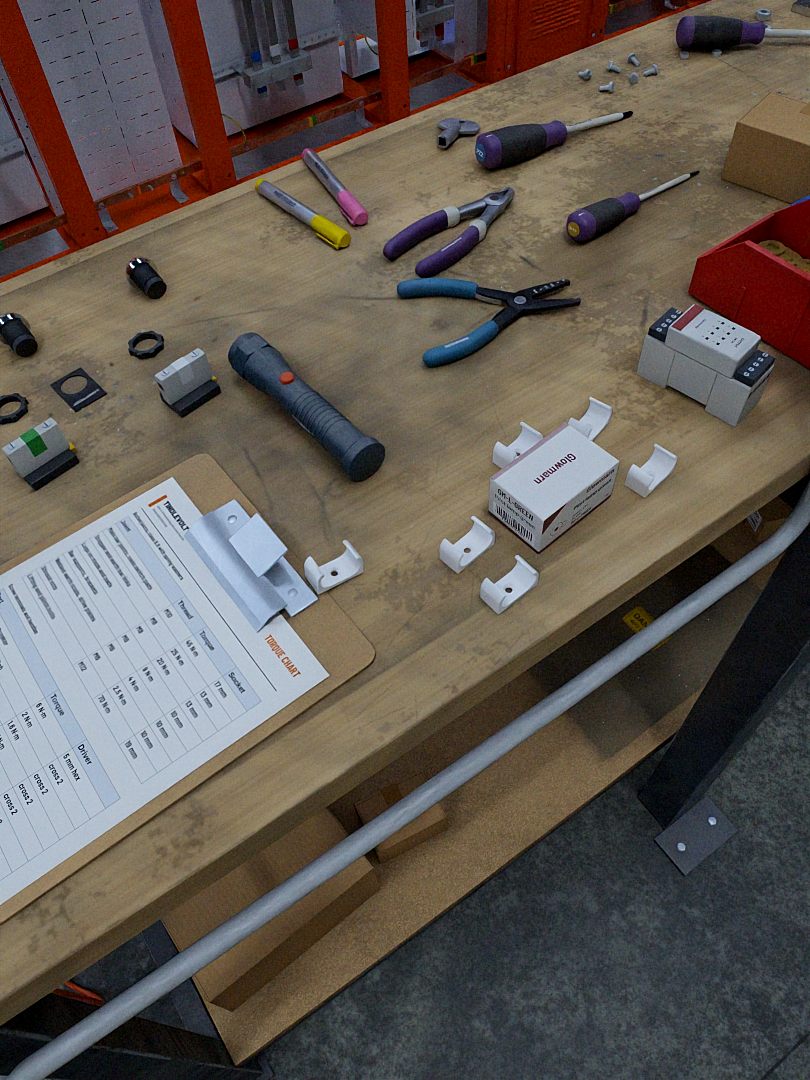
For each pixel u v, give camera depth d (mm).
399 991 1195
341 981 1030
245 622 532
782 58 951
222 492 598
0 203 2197
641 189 803
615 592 542
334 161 861
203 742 486
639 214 779
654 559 549
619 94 916
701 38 948
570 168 831
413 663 514
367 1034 1164
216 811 465
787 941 1204
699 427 616
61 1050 477
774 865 1269
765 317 649
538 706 592
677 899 1248
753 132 755
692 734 1071
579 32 2608
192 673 512
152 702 502
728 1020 1149
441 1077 1129
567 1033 1152
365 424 635
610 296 710
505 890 1270
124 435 642
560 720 1220
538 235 766
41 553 574
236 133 2502
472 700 521
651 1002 1169
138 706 501
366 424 635
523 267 739
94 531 582
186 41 1941
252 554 549
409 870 1105
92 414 658
